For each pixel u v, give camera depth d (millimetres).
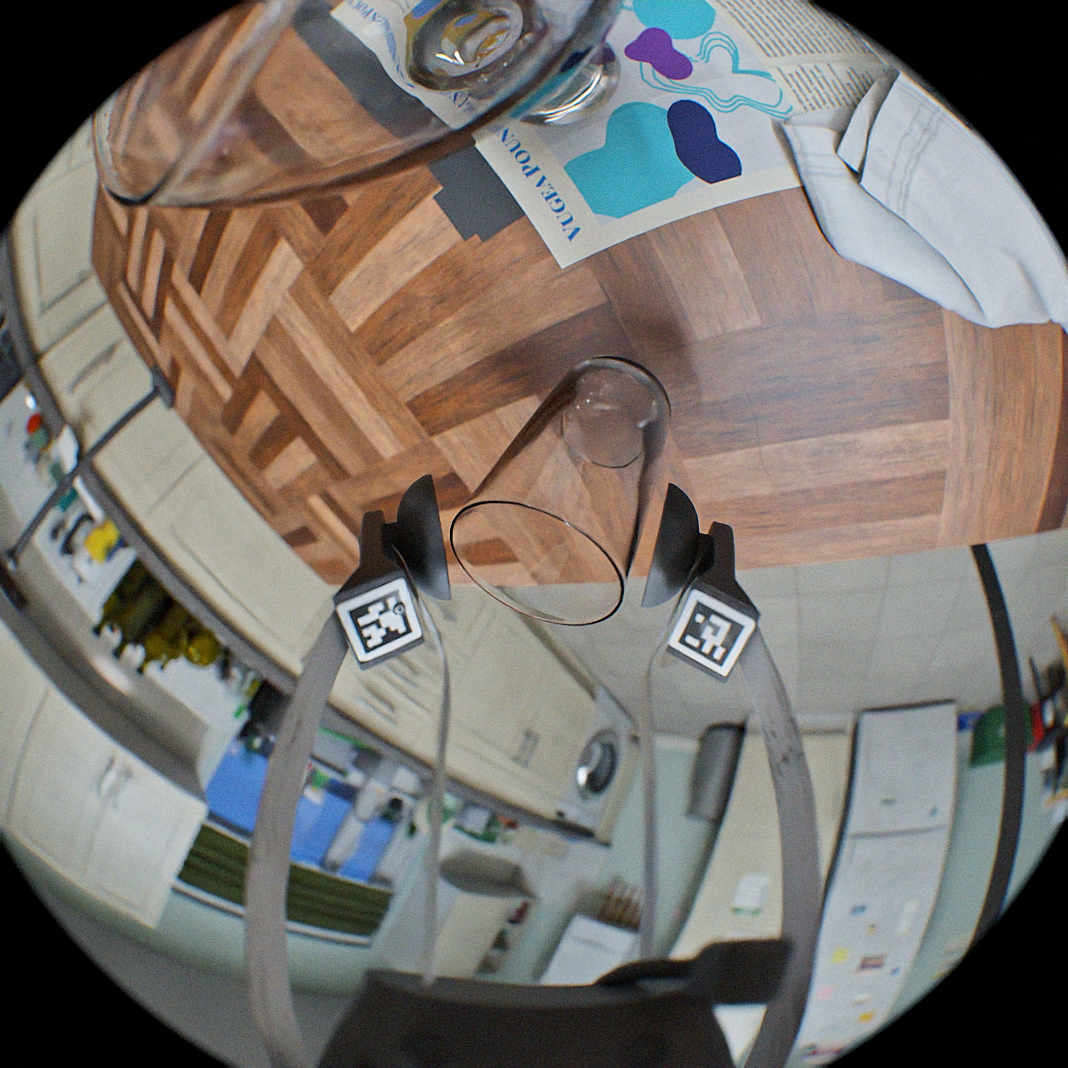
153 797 670
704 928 1087
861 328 110
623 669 2028
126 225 178
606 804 2186
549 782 1748
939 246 54
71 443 456
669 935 1443
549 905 1944
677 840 1947
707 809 1759
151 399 369
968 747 1076
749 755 1668
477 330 194
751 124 71
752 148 79
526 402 218
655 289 145
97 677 770
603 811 2159
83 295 391
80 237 234
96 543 565
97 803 482
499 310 181
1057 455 62
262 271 203
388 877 1668
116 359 564
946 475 125
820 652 1302
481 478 279
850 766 1441
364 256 177
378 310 204
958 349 85
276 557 963
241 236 181
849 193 67
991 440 95
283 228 172
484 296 177
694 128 83
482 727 1477
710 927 1076
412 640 102
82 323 446
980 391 87
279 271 199
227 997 443
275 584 953
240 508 889
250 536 907
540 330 181
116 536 625
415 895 1592
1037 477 80
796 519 195
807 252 102
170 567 718
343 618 89
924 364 101
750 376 154
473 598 1521
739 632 88
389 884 1656
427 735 1270
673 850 1906
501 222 144
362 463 324
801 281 112
